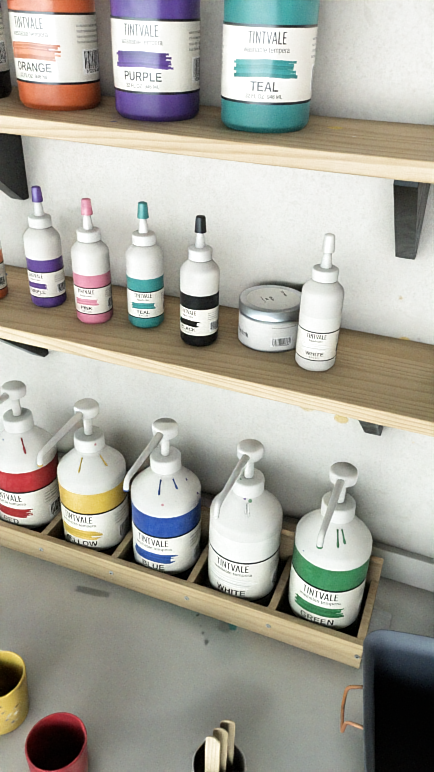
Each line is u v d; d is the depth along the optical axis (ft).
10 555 3.775
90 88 2.654
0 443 3.603
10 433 3.587
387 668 2.887
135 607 3.483
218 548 3.275
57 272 3.158
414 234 2.553
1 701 2.763
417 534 3.545
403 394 2.624
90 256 2.907
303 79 2.311
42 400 4.123
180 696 3.061
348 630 3.302
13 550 3.809
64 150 3.231
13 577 3.638
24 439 3.589
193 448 3.847
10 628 3.356
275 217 2.994
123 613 3.448
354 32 2.534
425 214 2.750
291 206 2.942
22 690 2.846
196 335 2.883
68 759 2.796
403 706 2.958
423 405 2.559
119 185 3.210
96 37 2.629
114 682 3.113
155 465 3.288
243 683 3.125
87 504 3.477
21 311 3.186
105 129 2.387
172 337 2.996
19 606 3.473
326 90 2.665
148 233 2.890
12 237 3.602
